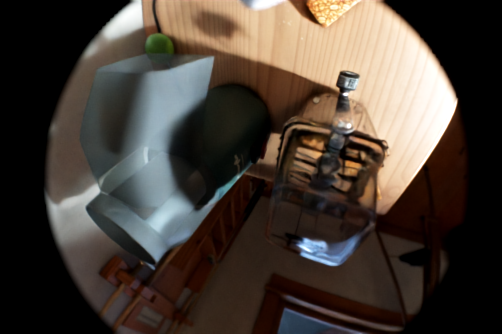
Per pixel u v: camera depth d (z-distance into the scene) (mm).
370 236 1488
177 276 730
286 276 1239
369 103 287
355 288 1179
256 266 1283
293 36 268
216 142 243
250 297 1130
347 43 248
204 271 877
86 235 345
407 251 1381
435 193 1226
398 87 256
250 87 345
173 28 319
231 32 294
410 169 325
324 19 229
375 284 1195
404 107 269
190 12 291
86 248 348
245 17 272
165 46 311
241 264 1288
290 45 277
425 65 221
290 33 266
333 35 248
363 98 286
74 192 305
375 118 297
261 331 974
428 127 270
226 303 1096
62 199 283
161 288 635
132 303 466
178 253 661
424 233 1240
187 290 898
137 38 334
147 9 306
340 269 1281
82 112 284
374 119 299
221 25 291
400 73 244
